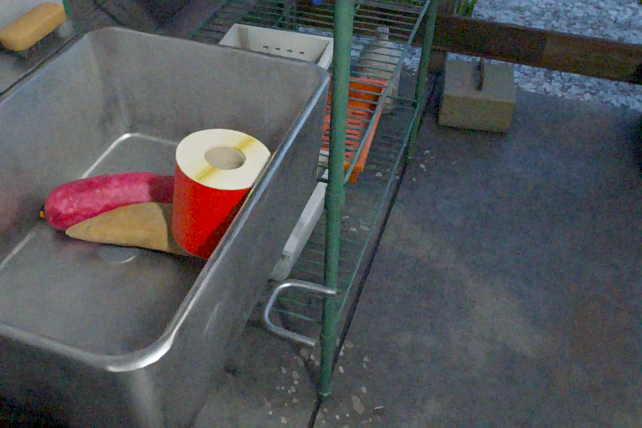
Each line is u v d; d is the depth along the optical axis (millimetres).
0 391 577
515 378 1448
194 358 531
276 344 1506
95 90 839
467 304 1603
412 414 1379
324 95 730
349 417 1371
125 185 753
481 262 1708
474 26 2221
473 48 2275
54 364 476
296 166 695
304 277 1660
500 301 1611
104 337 662
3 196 716
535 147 2085
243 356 1480
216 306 550
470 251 1737
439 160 2028
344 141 910
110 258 740
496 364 1475
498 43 2234
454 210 1857
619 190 1933
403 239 1767
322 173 1440
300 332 1532
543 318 1574
